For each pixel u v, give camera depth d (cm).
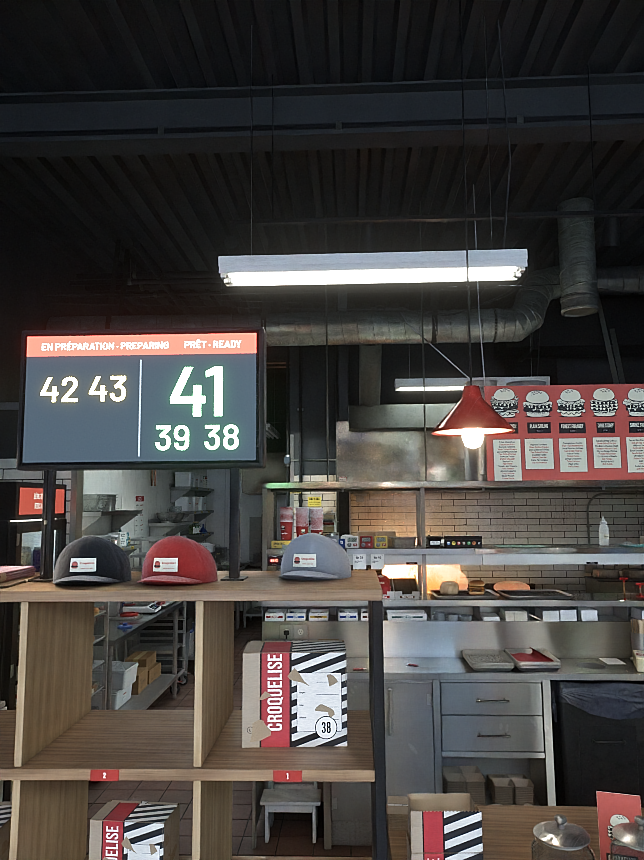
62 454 179.5
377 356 538.1
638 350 630.0
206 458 177.9
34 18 296.8
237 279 285.9
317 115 342.3
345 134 334.4
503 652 399.6
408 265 272.9
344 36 308.8
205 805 156.9
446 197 466.2
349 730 176.4
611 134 337.2
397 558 415.3
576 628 406.1
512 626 407.7
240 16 295.8
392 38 309.2
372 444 594.2
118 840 168.1
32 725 160.0
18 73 327.8
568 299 462.3
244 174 428.0
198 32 299.8
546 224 509.4
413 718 369.4
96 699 535.6
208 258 584.7
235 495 178.6
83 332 183.0
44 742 166.1
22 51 318.1
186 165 416.3
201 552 170.1
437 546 418.1
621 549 410.0
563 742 369.5
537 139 340.9
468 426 179.3
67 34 303.9
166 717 188.5
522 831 193.1
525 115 337.8
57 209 477.2
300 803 370.8
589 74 331.4
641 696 368.0
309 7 290.8
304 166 426.5
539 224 511.9
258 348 180.5
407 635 409.6
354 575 184.1
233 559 176.8
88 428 180.0
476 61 327.1
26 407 181.3
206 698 159.0
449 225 519.1
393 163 420.3
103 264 594.0
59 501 398.4
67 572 167.4
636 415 419.7
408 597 413.7
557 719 375.9
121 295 548.7
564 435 420.2
